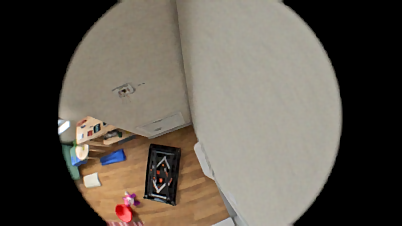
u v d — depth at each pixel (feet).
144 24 0.951
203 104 1.528
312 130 0.208
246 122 0.580
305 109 0.219
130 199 4.278
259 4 0.193
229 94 0.665
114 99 1.919
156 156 5.657
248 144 0.635
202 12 0.505
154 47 1.341
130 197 4.579
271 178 0.462
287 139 0.316
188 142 5.978
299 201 0.263
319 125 0.183
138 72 1.639
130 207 4.549
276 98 0.319
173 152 5.669
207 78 0.954
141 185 5.090
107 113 2.194
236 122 0.708
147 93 2.286
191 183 5.295
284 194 0.363
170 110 3.602
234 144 0.880
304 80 0.195
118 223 3.968
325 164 0.166
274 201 0.454
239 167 0.931
